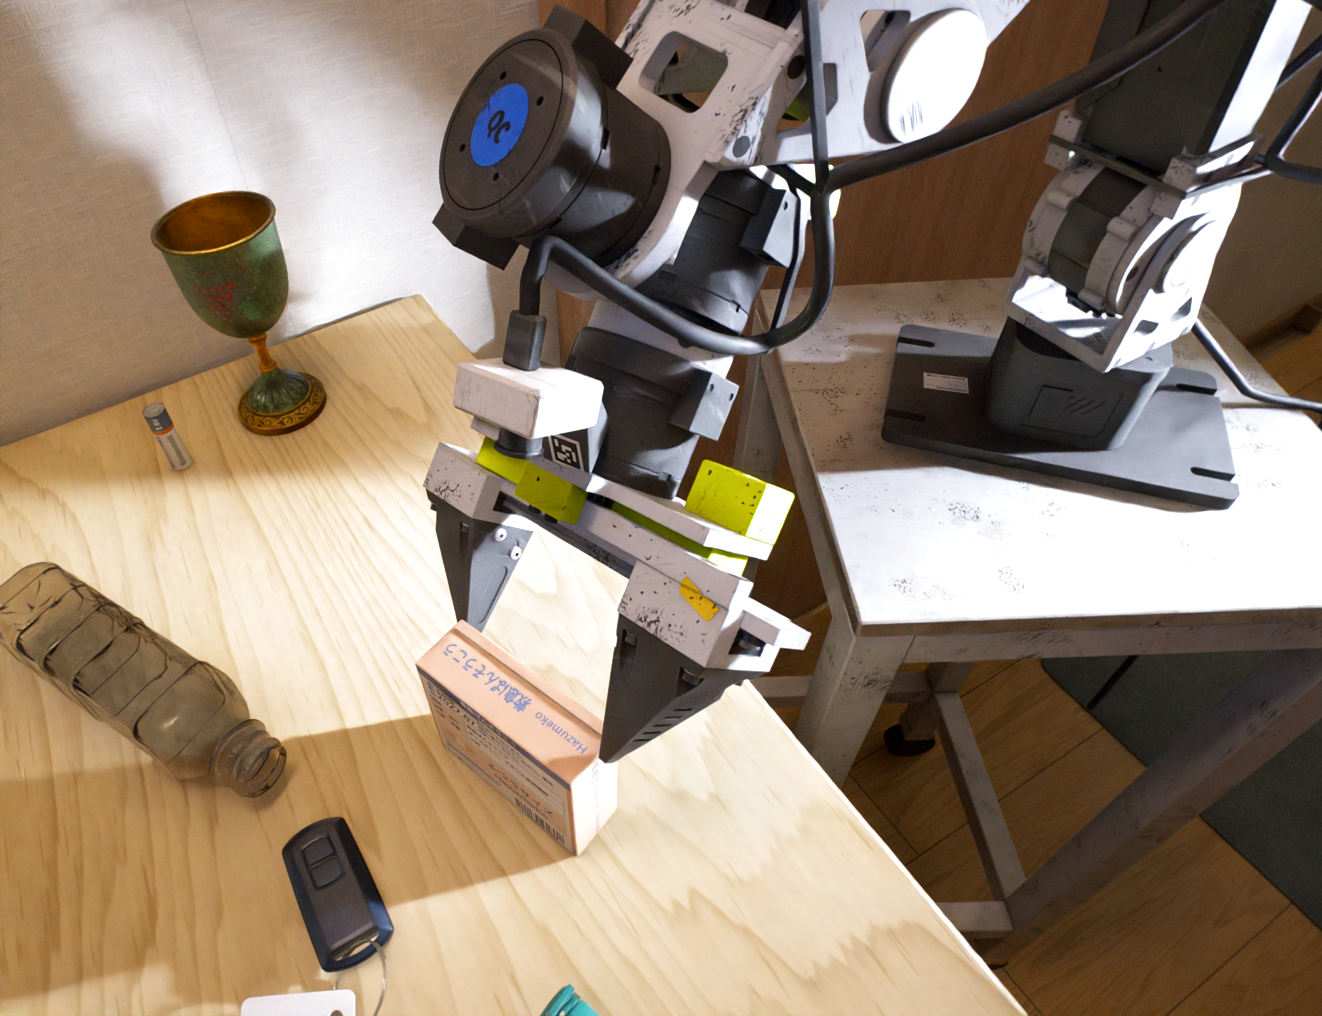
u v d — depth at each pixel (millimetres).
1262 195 1380
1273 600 456
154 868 387
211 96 537
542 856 377
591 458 301
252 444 584
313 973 352
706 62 308
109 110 514
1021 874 948
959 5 254
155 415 535
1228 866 1120
